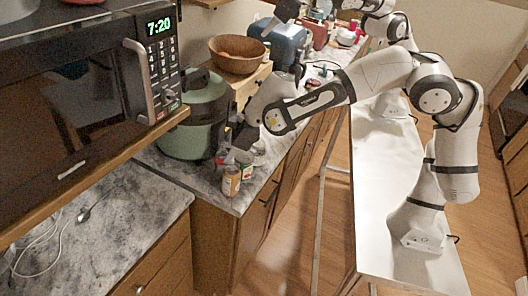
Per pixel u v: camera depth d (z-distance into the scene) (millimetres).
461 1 3773
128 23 531
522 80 3147
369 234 1085
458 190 820
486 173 2950
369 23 1341
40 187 501
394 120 1725
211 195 1073
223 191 1063
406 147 1539
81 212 940
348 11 2773
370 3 1108
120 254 860
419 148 1552
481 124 778
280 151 1317
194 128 1040
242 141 982
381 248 1048
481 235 2327
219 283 1470
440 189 868
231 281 1461
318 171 2512
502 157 3119
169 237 1023
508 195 2748
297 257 1929
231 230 1134
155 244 967
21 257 810
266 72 1542
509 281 2052
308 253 1964
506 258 2197
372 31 1343
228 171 1015
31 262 805
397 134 1618
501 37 3800
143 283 982
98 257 843
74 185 565
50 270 797
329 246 2030
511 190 2628
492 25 3772
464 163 819
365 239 1066
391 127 1662
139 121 649
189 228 1155
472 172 818
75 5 521
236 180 1020
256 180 1163
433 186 974
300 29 1666
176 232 1060
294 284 1792
